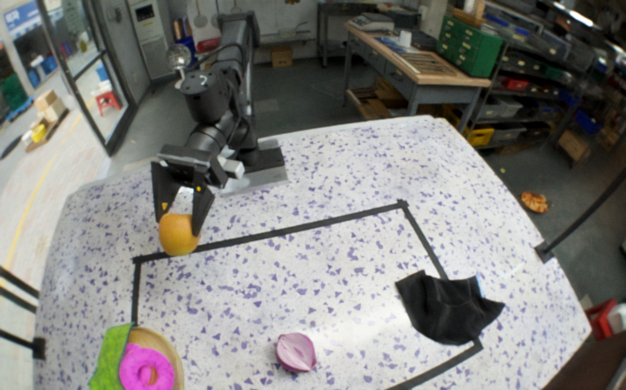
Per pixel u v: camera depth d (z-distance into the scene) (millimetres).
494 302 458
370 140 804
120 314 428
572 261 1363
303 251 554
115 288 464
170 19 3800
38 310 379
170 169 348
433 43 1532
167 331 422
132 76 2456
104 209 607
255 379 382
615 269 1248
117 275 486
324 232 586
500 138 1886
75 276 465
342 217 613
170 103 2615
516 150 2105
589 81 1606
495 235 579
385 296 489
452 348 412
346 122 2310
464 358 396
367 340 433
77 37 1320
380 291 496
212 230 581
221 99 342
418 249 558
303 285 504
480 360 388
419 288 494
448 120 2016
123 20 2059
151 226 580
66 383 290
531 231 583
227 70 417
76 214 590
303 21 2927
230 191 635
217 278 505
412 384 374
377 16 1704
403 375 387
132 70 2446
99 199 631
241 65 443
